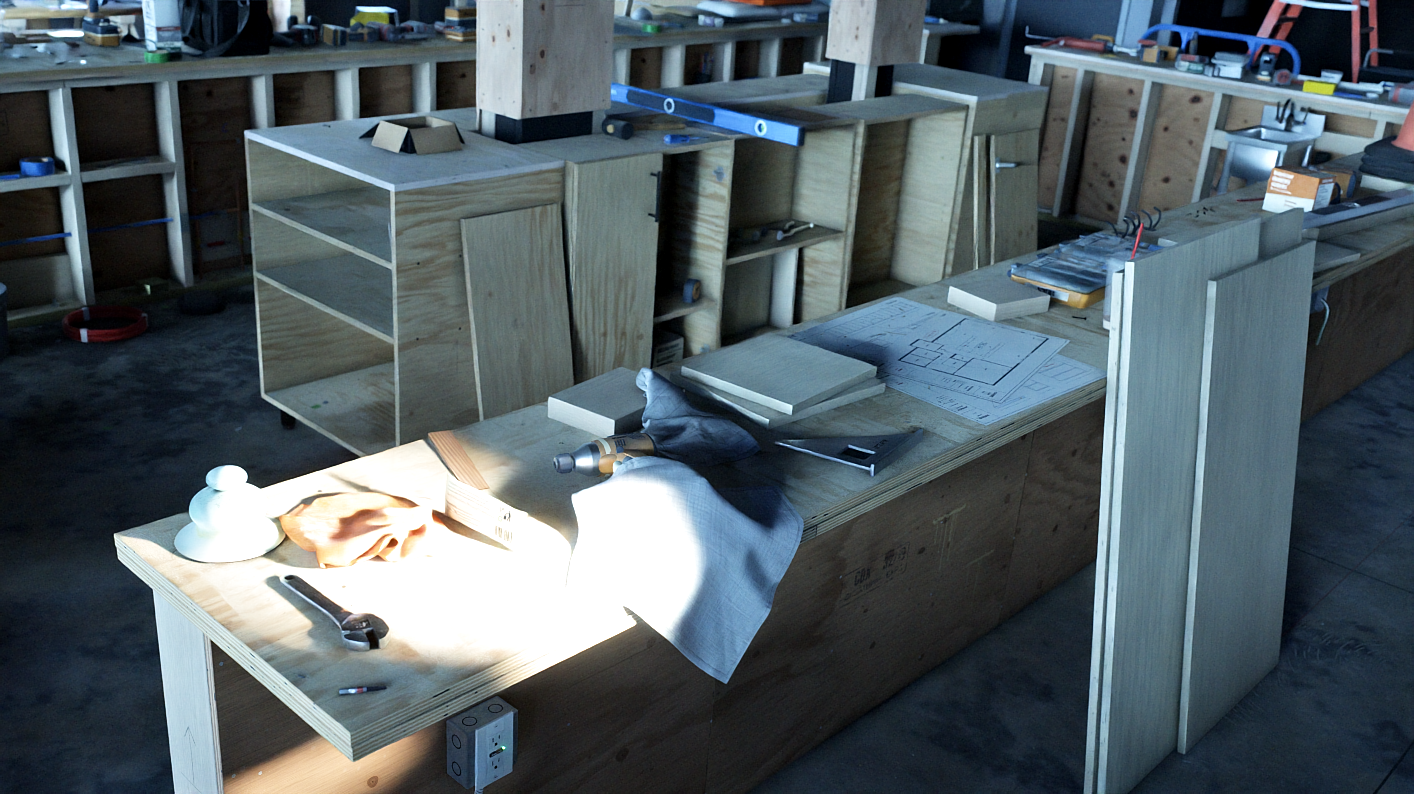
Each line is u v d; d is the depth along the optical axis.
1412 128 4.346
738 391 2.244
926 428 2.220
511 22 3.900
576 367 4.055
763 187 4.920
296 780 1.826
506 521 1.728
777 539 1.835
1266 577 3.194
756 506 1.906
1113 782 2.776
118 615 3.214
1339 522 4.167
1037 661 3.306
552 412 2.145
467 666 1.492
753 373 2.302
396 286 3.531
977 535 3.170
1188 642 2.913
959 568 3.155
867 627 2.909
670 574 1.700
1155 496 2.681
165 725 2.838
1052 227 7.457
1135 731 2.817
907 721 3.036
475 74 6.261
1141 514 2.646
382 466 1.946
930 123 5.380
